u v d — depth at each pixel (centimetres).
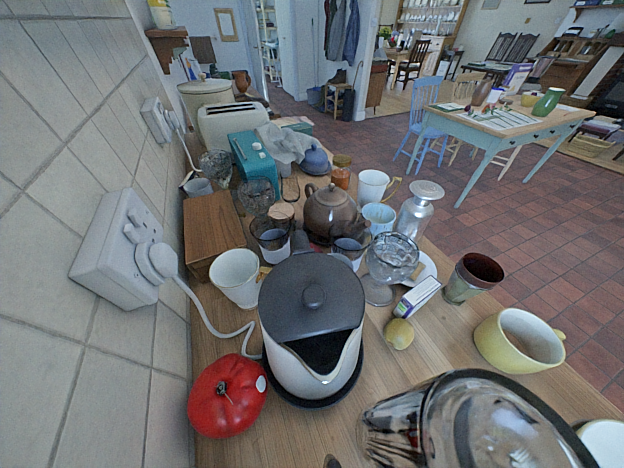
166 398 26.8
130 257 23.2
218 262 38.0
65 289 18.3
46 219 18.7
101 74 38.5
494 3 510.9
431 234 182.0
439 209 205.8
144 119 53.4
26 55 22.6
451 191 227.1
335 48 346.6
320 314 20.5
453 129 184.7
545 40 456.2
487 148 165.3
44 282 16.8
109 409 18.7
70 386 16.2
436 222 192.7
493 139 159.9
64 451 14.5
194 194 57.5
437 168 262.0
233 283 43.3
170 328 33.3
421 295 37.7
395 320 38.0
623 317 131.3
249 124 76.3
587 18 400.9
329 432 30.4
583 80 415.4
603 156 283.9
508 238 178.5
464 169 260.1
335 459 20.5
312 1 374.6
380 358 37.0
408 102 468.0
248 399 28.3
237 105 81.4
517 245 173.0
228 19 345.9
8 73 19.8
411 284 46.1
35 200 18.3
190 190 61.2
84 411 16.6
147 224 29.5
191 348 38.2
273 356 23.5
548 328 33.3
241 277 44.3
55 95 25.0
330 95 405.2
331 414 31.8
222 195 57.1
